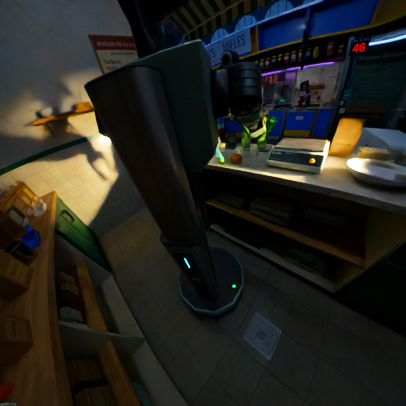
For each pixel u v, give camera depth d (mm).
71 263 940
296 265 1044
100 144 1529
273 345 808
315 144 667
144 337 830
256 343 792
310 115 3434
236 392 626
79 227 1348
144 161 265
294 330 804
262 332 832
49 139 1171
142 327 954
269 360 714
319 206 1015
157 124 223
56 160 1268
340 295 792
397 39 2379
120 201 1949
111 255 1568
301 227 892
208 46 3689
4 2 681
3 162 957
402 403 456
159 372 675
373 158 595
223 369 718
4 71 771
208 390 650
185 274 613
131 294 1169
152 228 1840
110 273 1235
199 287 710
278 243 1232
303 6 2060
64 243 870
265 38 2983
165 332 914
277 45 2933
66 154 1317
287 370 660
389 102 3569
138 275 1312
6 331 242
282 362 694
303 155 637
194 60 220
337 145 711
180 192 319
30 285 426
